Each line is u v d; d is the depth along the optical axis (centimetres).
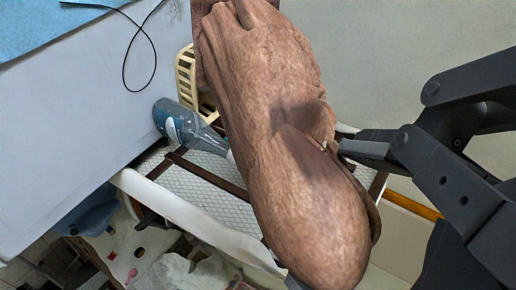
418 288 8.0
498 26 61.5
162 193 69.8
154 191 70.6
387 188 103.6
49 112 51.0
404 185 99.4
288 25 19.7
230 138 21.2
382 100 86.6
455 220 7.1
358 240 12.3
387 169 13.4
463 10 63.2
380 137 12.9
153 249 144.7
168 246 155.9
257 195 15.0
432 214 97.4
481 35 63.9
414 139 10.3
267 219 13.9
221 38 25.3
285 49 18.1
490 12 60.9
